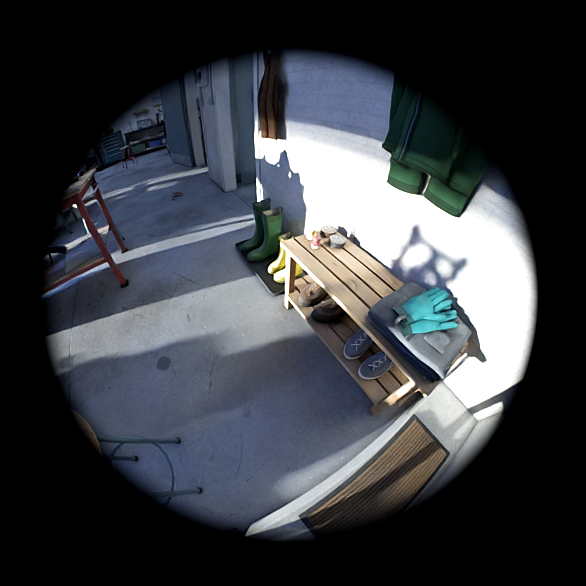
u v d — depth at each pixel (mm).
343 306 763
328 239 1033
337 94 700
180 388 954
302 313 1110
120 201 2532
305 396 968
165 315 1245
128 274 1486
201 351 1101
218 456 762
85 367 948
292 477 722
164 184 2863
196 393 946
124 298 1320
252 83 1889
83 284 1397
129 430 776
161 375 988
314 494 586
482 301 583
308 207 1253
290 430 859
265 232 1474
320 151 960
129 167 4041
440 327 604
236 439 820
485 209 472
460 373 742
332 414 910
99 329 1133
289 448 806
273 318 1268
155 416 845
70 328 1109
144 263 1576
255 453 785
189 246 1729
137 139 4808
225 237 1822
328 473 733
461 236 578
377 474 592
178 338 1144
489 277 536
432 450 629
